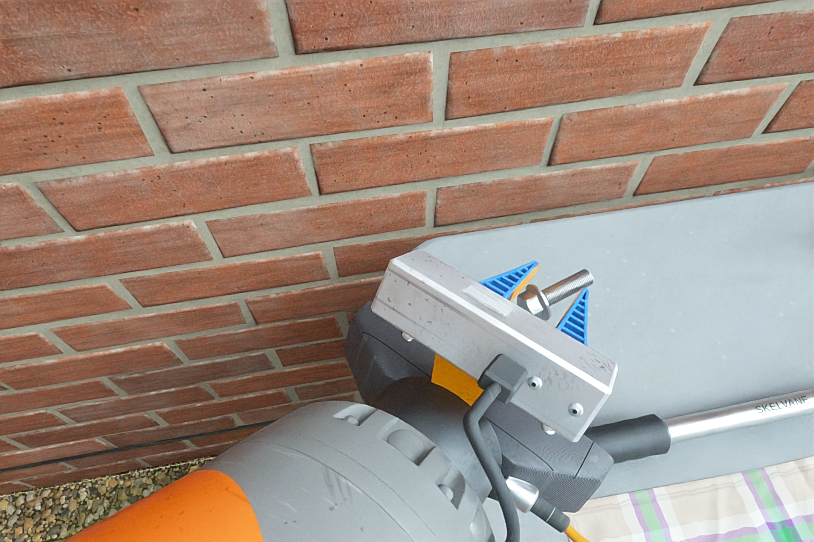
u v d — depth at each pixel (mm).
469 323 190
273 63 376
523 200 561
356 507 135
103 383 741
